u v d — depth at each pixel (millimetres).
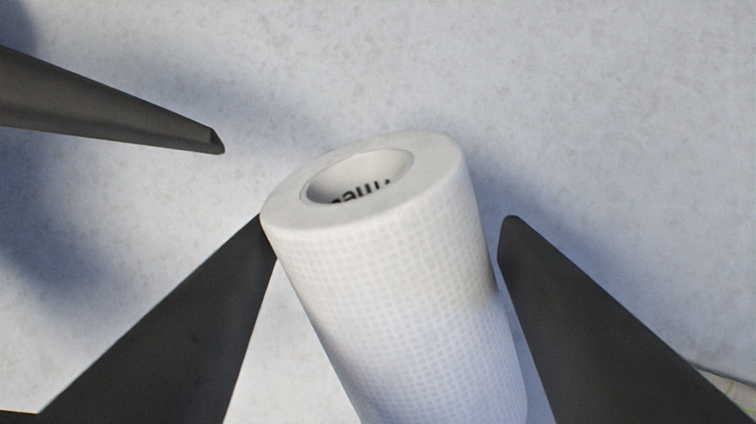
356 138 229
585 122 220
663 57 219
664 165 215
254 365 224
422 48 230
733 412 60
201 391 70
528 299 95
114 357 69
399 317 93
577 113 220
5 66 105
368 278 89
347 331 98
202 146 114
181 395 65
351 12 235
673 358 69
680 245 211
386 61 231
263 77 236
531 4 227
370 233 85
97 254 237
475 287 99
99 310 234
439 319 95
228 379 82
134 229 236
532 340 92
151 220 235
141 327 75
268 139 233
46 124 110
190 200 234
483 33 228
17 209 243
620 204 215
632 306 211
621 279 212
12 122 112
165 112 110
